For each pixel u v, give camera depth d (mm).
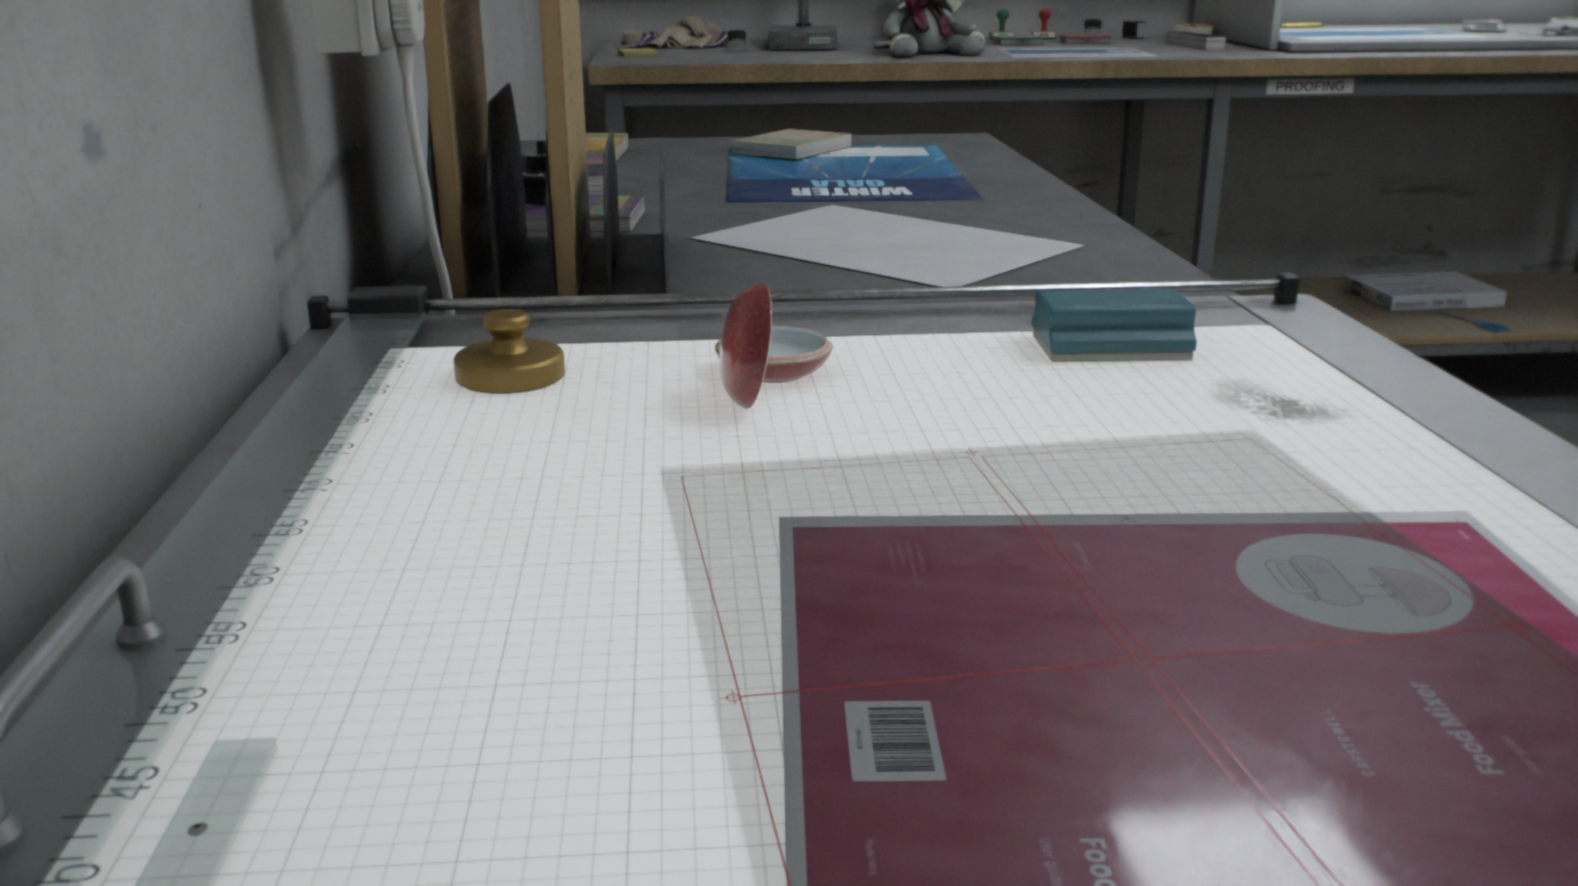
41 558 583
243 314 864
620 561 594
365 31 902
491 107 1128
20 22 579
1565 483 671
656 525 629
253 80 901
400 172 1377
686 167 1797
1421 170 3875
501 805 429
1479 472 686
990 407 781
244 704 486
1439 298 3537
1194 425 752
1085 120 3748
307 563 593
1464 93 3108
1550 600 554
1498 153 3876
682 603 557
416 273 1254
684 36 3338
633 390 812
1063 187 1651
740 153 1883
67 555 607
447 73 1084
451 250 1131
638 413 773
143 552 603
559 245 1130
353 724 473
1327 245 3930
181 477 685
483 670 507
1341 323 940
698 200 1582
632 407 783
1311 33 3341
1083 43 3372
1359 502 651
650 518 636
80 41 638
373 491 668
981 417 765
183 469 752
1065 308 853
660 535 619
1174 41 3342
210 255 807
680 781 441
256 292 893
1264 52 3134
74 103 629
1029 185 1664
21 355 571
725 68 2925
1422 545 604
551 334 922
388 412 777
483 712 480
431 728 471
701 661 513
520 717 477
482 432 745
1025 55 3079
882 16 3609
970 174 1739
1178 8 3664
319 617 546
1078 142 3768
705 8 3566
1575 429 3340
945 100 3019
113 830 418
